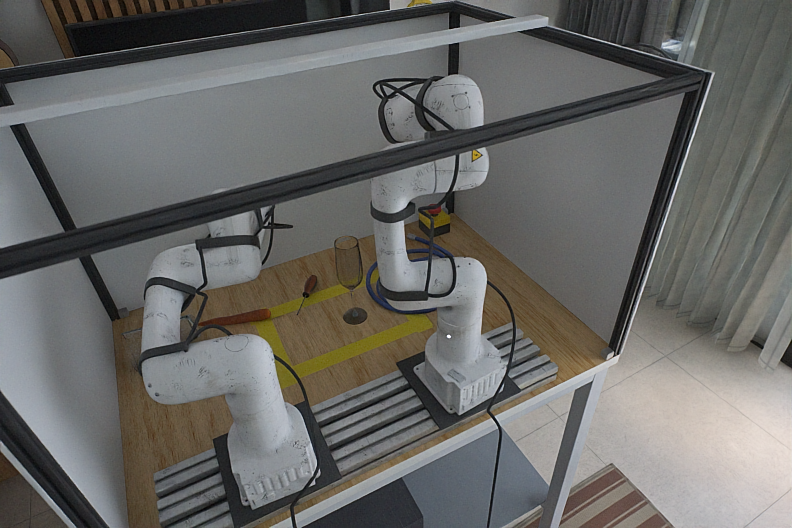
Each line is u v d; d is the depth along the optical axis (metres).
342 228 1.429
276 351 1.135
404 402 0.971
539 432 1.942
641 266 0.935
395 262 0.776
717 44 1.817
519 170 1.207
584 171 1.018
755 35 1.705
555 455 1.863
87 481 0.723
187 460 0.884
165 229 0.483
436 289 0.810
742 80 1.796
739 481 1.757
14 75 0.903
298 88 1.163
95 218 1.110
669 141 0.827
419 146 0.574
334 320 1.208
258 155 1.204
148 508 0.860
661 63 0.777
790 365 2.138
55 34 1.453
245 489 0.767
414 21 1.205
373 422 0.930
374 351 1.123
